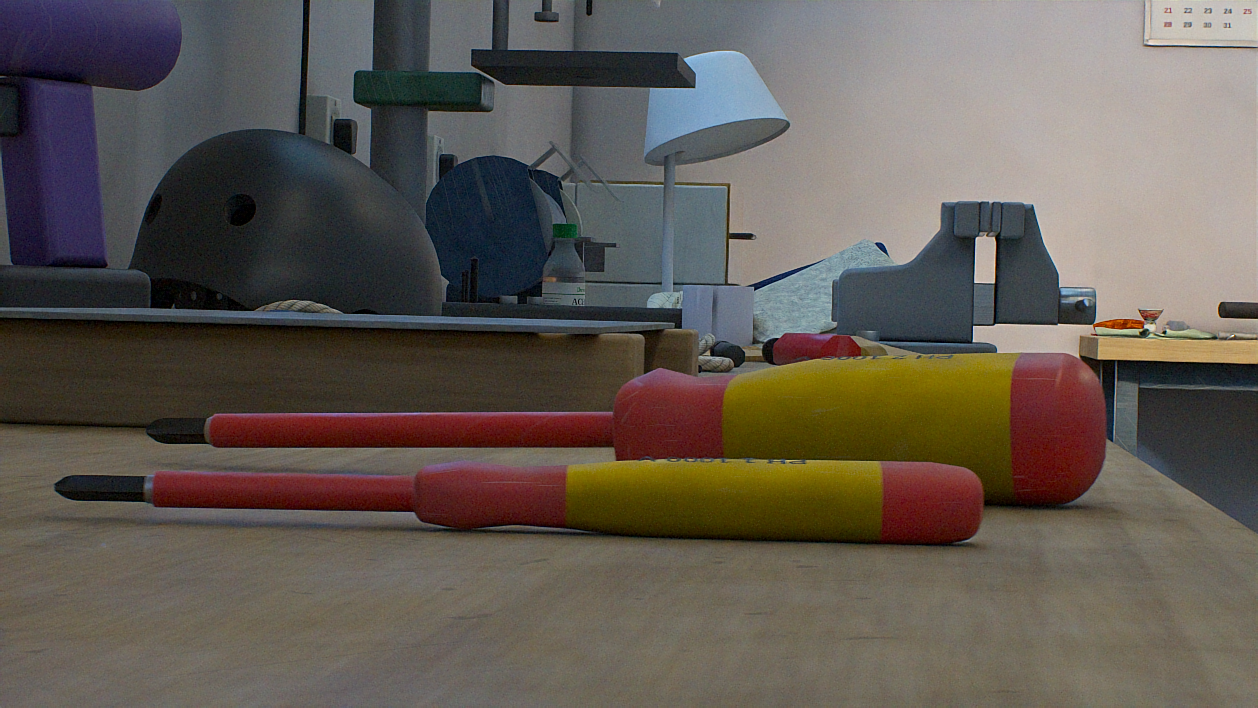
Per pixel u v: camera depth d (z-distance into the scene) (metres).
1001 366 0.527
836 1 5.312
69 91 1.416
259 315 0.795
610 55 2.539
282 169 2.098
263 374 0.736
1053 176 5.272
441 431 0.566
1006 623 0.329
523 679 0.269
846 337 1.479
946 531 0.434
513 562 0.389
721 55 3.437
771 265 5.333
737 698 0.260
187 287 2.115
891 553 0.420
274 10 2.844
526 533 0.438
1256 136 5.229
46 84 1.404
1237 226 5.235
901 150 5.303
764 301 2.505
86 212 1.428
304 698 0.253
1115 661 0.296
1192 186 5.243
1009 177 5.281
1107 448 0.772
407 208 2.184
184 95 2.501
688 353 0.925
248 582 0.353
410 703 0.251
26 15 1.374
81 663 0.272
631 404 0.546
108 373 0.741
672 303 3.111
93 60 1.421
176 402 0.739
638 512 0.435
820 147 5.320
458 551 0.404
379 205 2.137
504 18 2.561
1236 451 5.241
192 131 2.533
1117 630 0.325
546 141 5.000
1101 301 5.265
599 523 0.436
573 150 5.373
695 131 3.387
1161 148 5.248
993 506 0.528
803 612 0.335
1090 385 0.525
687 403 0.544
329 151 2.139
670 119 3.415
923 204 5.299
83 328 0.742
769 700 0.259
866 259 2.545
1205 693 0.272
